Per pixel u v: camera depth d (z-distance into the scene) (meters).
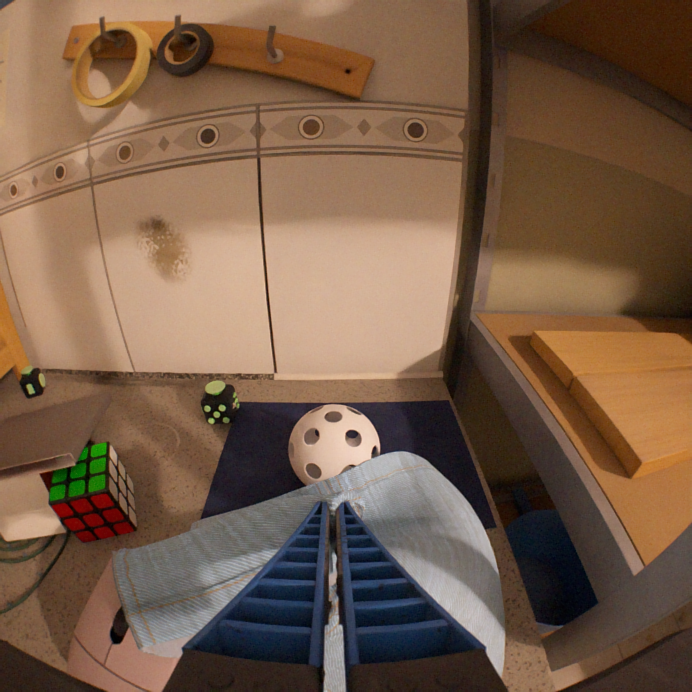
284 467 0.290
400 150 0.294
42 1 0.151
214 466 0.287
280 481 0.276
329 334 0.389
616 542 0.139
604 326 0.399
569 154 0.348
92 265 0.331
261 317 0.376
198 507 0.245
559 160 0.354
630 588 0.112
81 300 0.351
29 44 0.179
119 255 0.329
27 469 0.177
